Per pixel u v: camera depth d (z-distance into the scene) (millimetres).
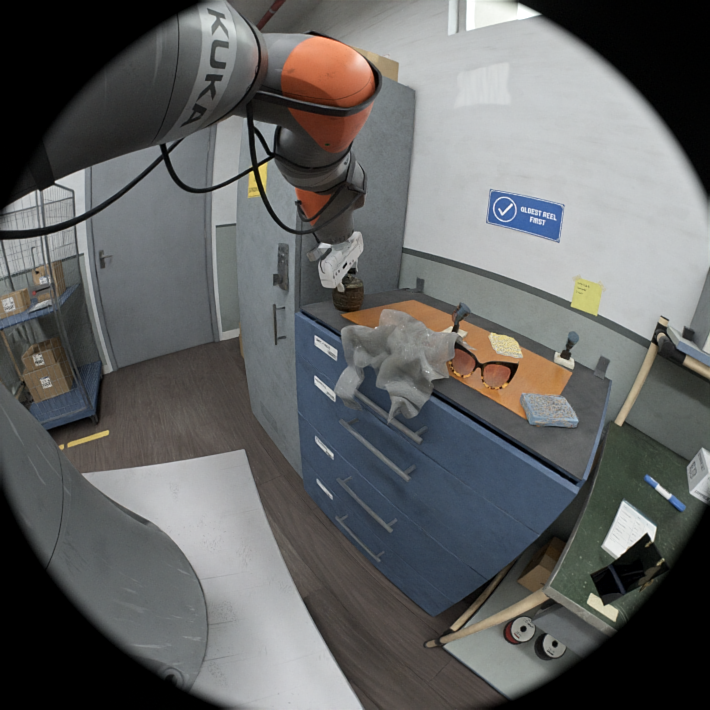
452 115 760
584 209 563
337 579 927
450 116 767
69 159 84
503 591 693
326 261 699
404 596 860
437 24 585
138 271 1880
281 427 1343
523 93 536
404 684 504
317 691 109
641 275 481
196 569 193
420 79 773
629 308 535
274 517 1174
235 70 119
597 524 321
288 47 177
